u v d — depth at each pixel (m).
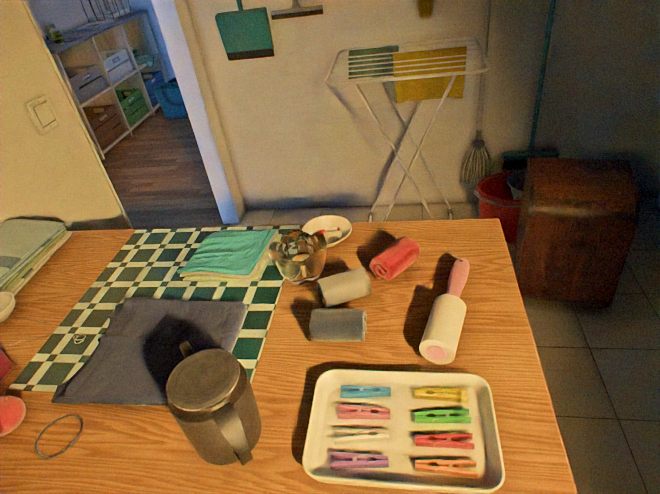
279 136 2.556
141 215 3.021
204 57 2.346
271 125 2.523
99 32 3.834
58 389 0.734
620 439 1.443
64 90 1.402
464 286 0.807
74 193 1.436
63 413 0.700
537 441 0.570
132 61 4.340
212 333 0.779
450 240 0.918
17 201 1.229
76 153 1.448
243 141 2.607
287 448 0.606
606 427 1.480
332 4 2.113
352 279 0.782
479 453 0.563
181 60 2.220
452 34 2.118
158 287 0.917
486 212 2.258
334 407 0.642
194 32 2.257
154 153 3.856
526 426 0.587
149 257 1.007
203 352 0.593
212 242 0.999
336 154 2.575
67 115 1.414
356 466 0.565
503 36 2.094
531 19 2.037
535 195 1.661
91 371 0.748
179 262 0.977
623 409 1.521
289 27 2.200
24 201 1.251
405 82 1.996
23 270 0.985
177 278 0.933
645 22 1.983
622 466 1.378
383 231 0.973
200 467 0.601
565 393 1.595
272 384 0.693
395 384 0.656
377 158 2.554
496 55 2.147
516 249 2.108
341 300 0.782
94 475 0.612
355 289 0.780
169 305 0.843
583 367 1.668
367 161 2.574
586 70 2.131
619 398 1.554
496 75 2.200
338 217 0.998
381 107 2.375
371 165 2.586
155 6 2.085
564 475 0.534
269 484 0.571
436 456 0.567
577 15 2.003
